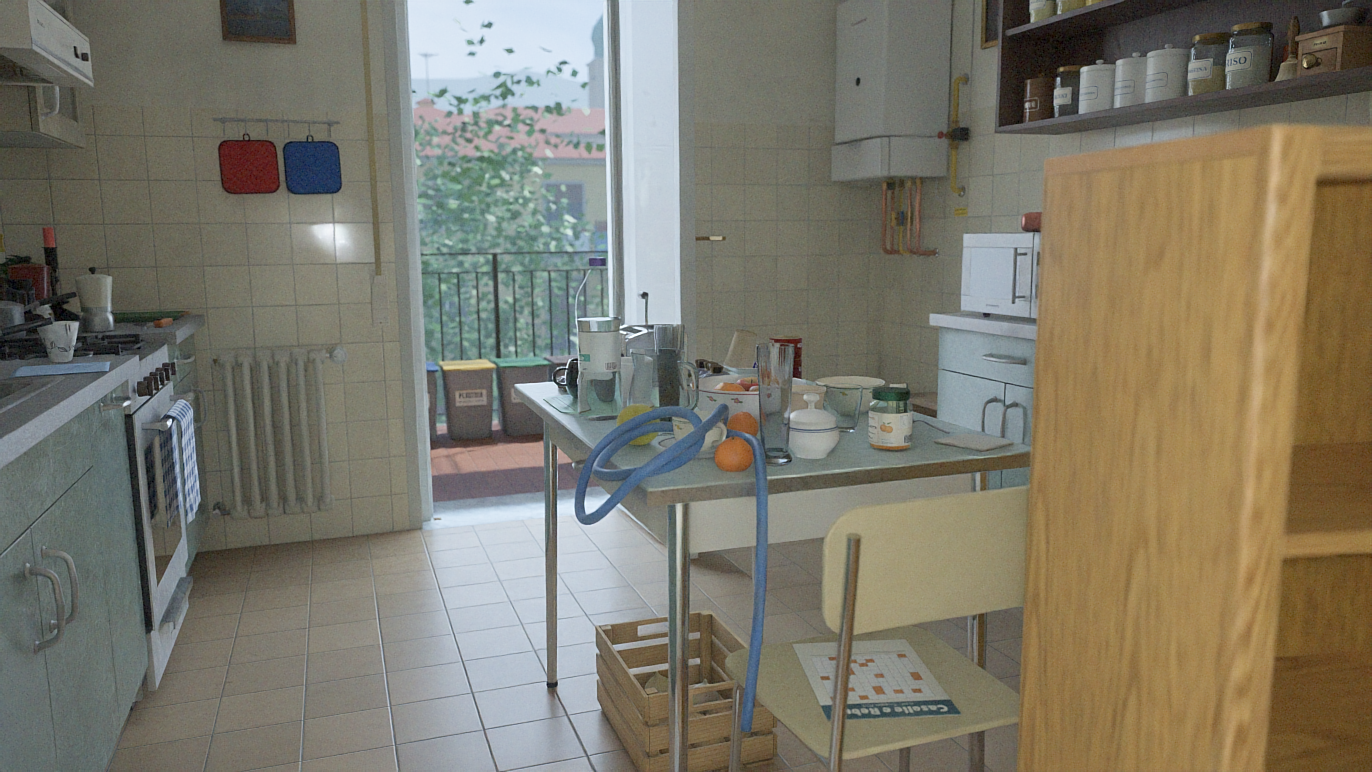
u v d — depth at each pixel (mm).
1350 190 1090
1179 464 837
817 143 4246
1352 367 1124
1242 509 764
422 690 2520
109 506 2102
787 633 2855
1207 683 811
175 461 2662
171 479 2592
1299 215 730
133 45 3362
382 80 3639
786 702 1456
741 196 4164
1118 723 938
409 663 2680
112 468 2151
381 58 3627
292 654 2746
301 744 2257
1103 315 940
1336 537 801
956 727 1378
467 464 5014
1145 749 897
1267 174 727
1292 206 728
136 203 3427
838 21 4060
